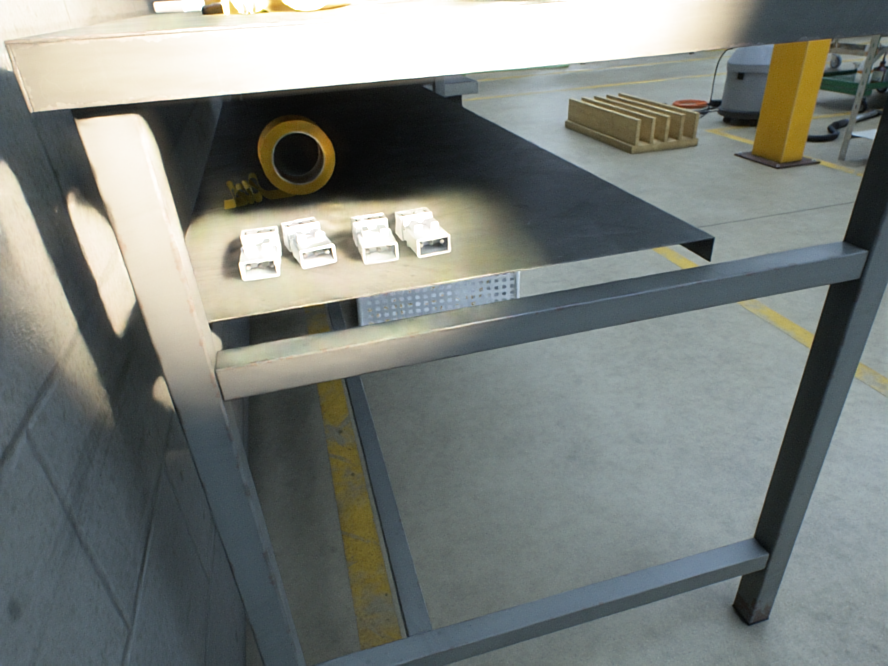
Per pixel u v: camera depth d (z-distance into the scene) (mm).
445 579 954
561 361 1480
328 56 352
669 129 3250
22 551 333
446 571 967
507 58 380
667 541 995
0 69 418
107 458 480
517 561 976
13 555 323
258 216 676
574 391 1370
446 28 362
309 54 349
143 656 479
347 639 874
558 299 517
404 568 796
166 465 640
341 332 487
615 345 1531
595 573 949
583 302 511
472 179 760
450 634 711
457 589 937
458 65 374
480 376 1442
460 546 1008
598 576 944
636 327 1604
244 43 337
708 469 1134
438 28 361
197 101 1496
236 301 489
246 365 453
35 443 369
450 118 1116
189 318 421
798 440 703
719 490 1087
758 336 1533
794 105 2705
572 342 1555
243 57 341
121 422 527
